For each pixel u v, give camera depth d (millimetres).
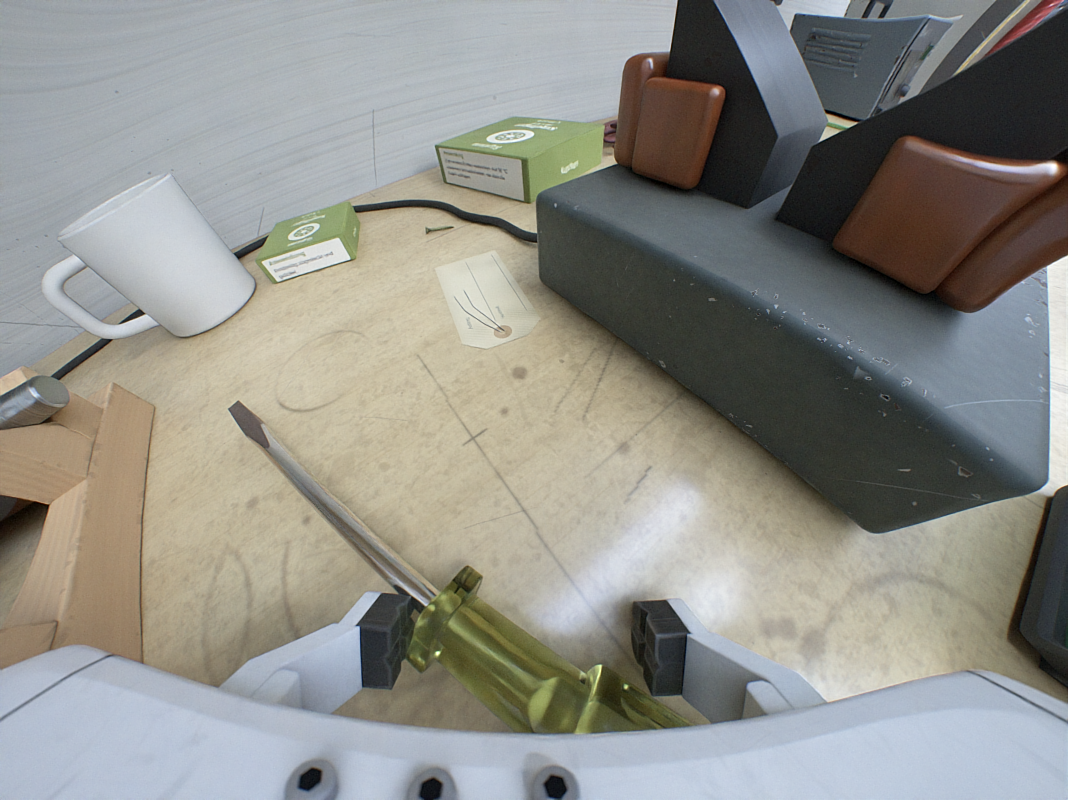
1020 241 52
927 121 59
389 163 353
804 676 74
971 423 54
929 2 429
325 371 167
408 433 138
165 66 185
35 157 169
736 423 116
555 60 379
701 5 86
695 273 98
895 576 84
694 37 94
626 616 90
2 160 162
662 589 93
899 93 449
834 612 82
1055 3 367
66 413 106
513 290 194
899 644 72
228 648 90
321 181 323
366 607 76
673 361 127
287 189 308
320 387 160
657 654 67
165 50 179
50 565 81
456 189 313
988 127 52
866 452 77
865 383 70
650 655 71
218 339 198
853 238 84
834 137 80
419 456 130
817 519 99
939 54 446
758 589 90
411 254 236
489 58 335
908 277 76
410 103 323
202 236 181
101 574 89
